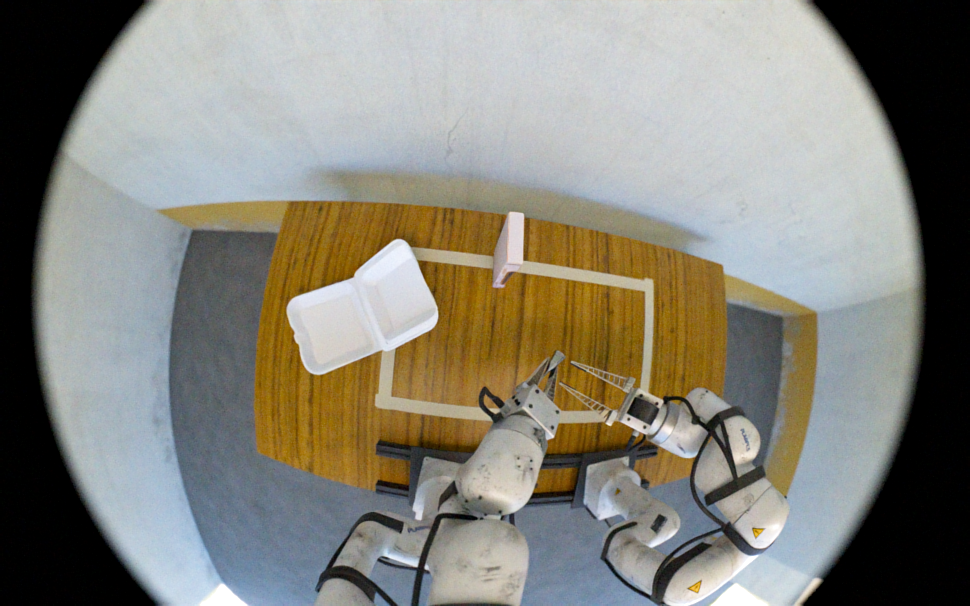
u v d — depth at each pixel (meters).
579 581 1.141
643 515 0.329
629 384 0.388
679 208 0.677
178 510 0.740
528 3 0.226
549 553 1.196
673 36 0.200
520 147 0.593
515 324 0.641
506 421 0.291
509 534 0.166
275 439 0.542
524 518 1.244
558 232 0.689
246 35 0.197
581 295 0.665
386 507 1.204
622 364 0.643
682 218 0.725
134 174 0.444
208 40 0.152
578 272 0.674
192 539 0.700
